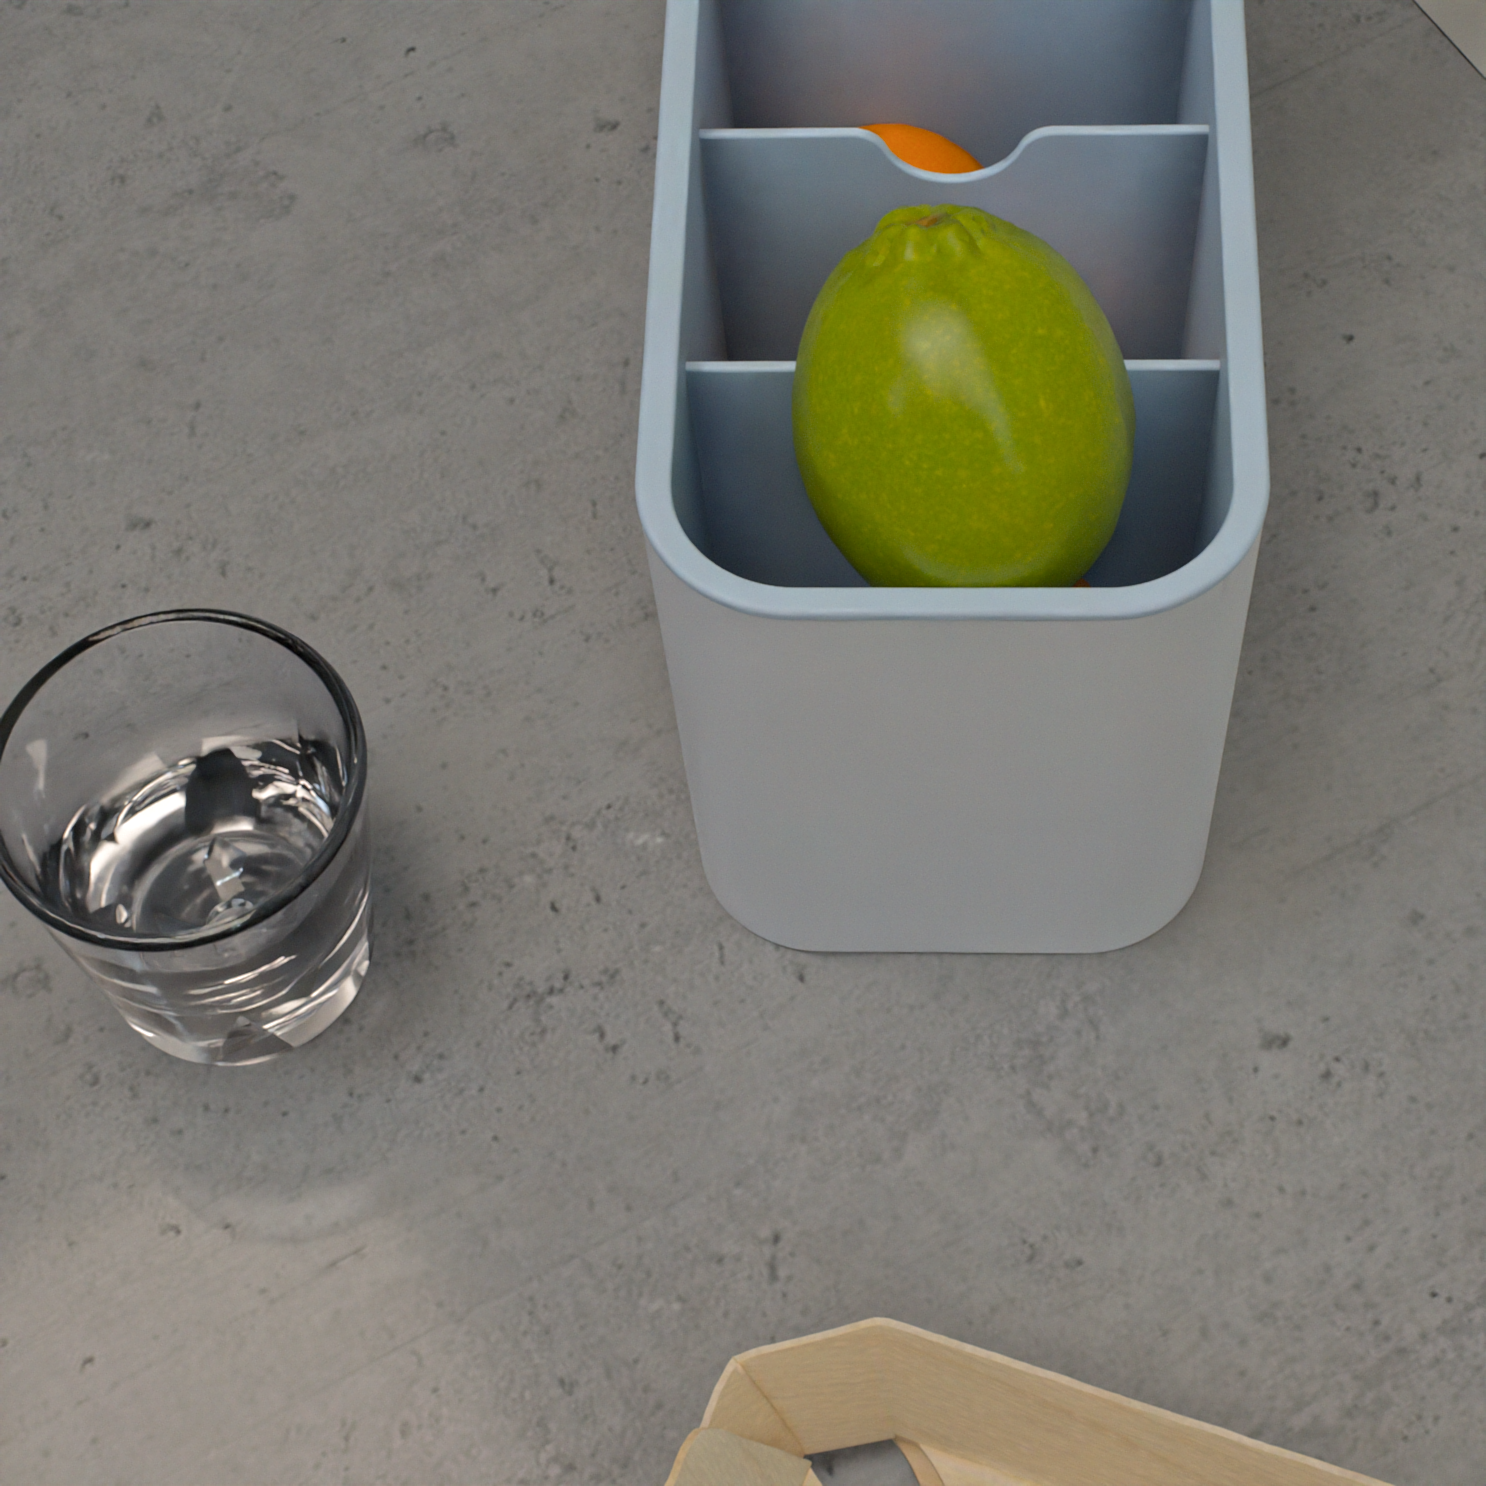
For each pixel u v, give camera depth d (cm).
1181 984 64.8
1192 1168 62.8
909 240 53.8
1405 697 67.9
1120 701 56.6
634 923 66.2
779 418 59.8
